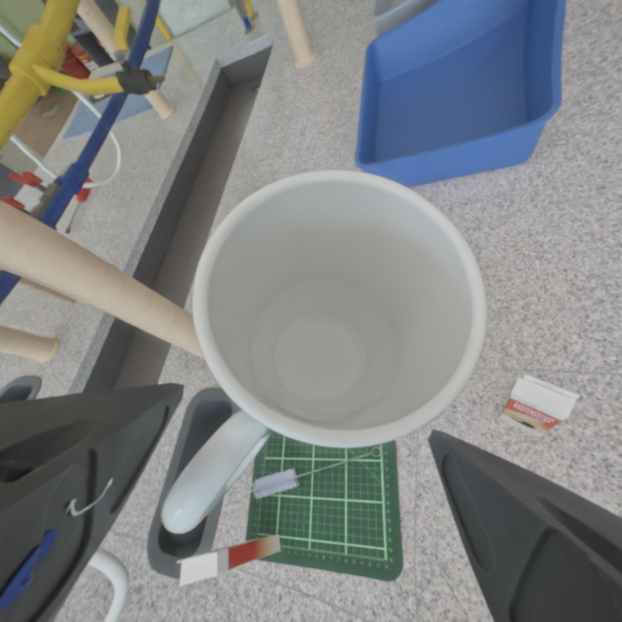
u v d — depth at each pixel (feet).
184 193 3.615
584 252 1.528
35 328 3.048
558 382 1.348
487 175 1.907
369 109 2.321
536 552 0.227
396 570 1.279
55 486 0.166
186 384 2.089
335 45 3.190
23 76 2.055
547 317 1.466
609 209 1.576
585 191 1.653
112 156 4.117
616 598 0.192
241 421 0.312
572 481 1.215
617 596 0.191
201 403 1.995
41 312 3.136
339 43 3.175
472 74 2.290
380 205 0.369
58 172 4.480
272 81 3.384
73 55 14.186
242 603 1.446
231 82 4.395
